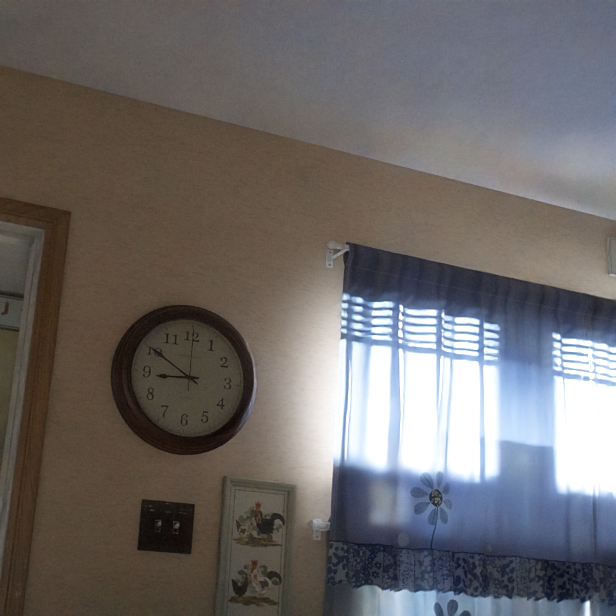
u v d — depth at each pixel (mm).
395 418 2937
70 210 2803
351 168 3221
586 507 3175
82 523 2622
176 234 2918
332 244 3005
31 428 2611
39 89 2847
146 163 2930
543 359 3250
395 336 3006
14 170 2763
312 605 2831
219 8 2737
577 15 2878
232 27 2792
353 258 3019
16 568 2519
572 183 3456
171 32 2785
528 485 3110
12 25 2715
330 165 3190
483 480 3026
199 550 2734
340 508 2827
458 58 2962
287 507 2852
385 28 2847
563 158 3351
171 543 2699
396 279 3078
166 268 2881
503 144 3269
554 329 3282
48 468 2619
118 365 2717
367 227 3194
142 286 2839
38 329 2678
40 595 2539
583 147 3318
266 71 2929
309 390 2980
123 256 2836
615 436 3311
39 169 2793
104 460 2683
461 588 2923
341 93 3025
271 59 2896
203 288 2914
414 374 3056
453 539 2965
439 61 2964
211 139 3036
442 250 3294
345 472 2867
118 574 2630
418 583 2879
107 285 2797
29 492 2571
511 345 3198
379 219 3220
